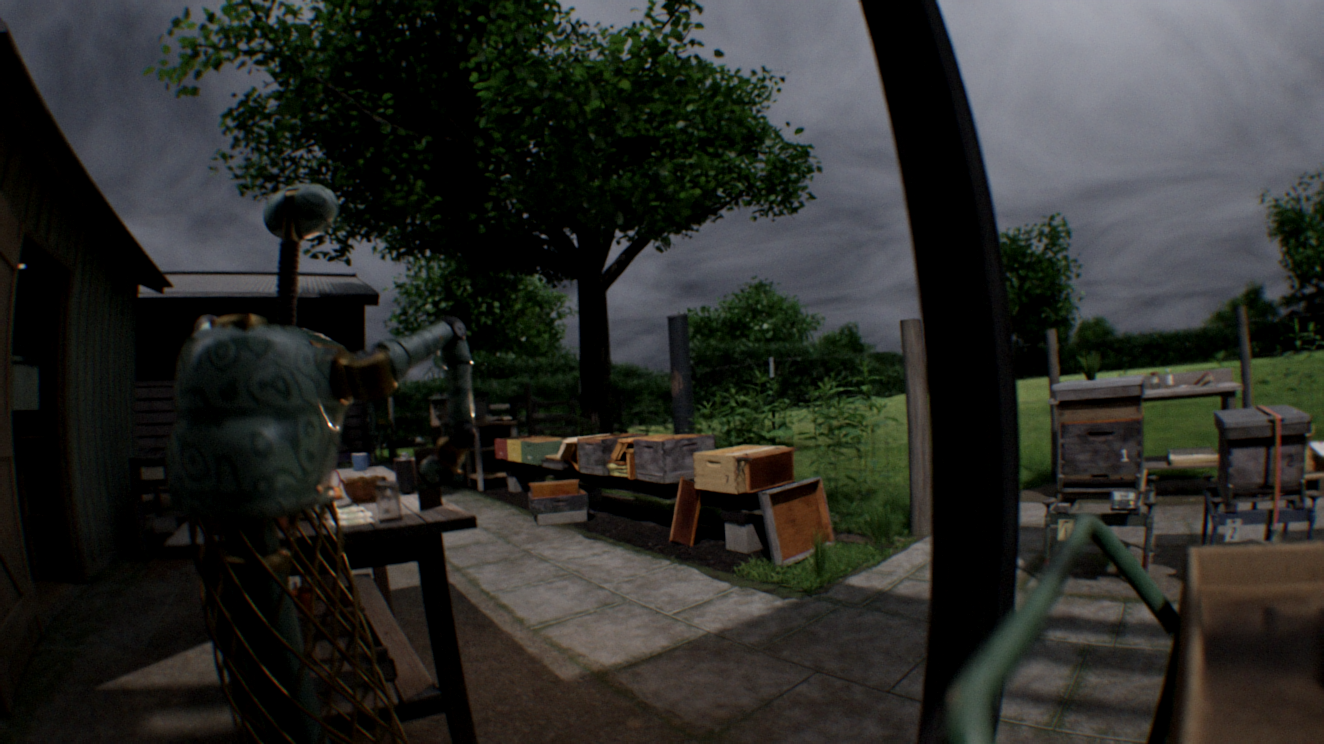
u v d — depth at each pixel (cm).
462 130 604.1
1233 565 34.0
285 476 67.0
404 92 505.8
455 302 2486.8
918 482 329.2
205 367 60.5
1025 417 961.2
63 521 187.0
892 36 77.3
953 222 72.9
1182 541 202.1
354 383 84.0
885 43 78.6
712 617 240.1
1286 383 718.6
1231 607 30.4
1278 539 150.6
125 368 322.7
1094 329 3376.5
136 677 122.7
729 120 732.2
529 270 839.0
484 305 2363.3
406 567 326.3
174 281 547.8
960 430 73.2
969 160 71.7
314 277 759.9
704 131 714.2
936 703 72.6
